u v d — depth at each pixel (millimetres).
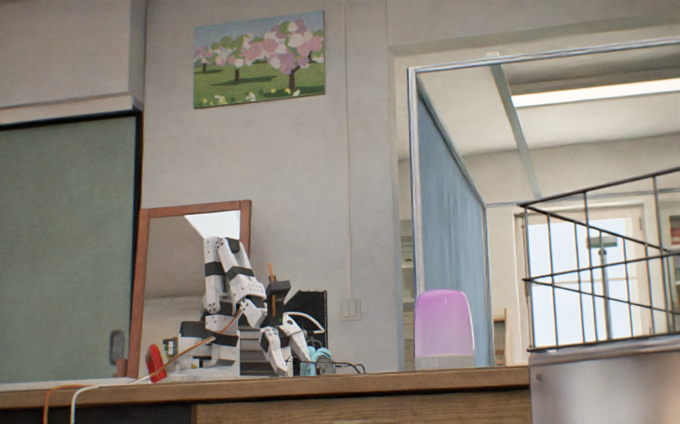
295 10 4442
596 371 973
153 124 4476
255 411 1766
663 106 6088
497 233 6721
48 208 4475
